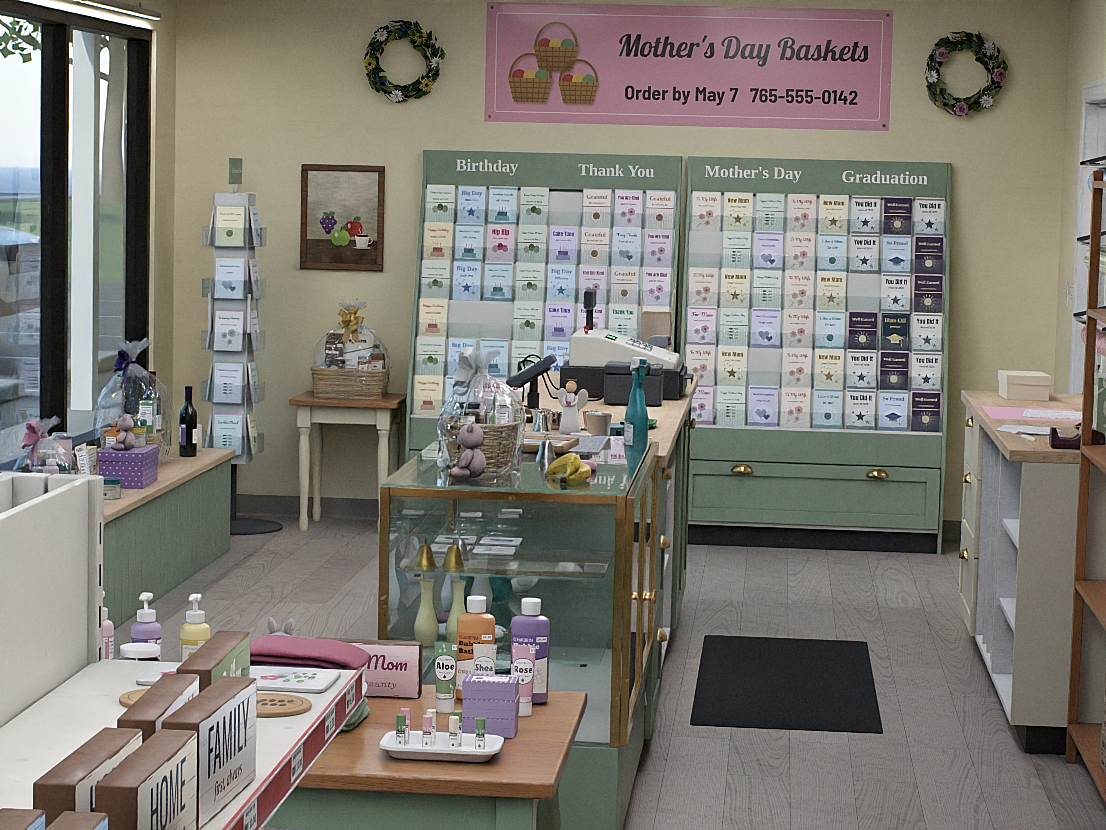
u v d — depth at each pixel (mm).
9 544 2609
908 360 11322
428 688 4631
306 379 11932
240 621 9269
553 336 11499
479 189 11657
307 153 11822
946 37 11460
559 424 7588
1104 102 10399
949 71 11506
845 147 11585
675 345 11599
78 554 2872
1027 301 11578
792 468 11301
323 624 9251
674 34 11598
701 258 11545
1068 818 6710
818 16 11532
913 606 9943
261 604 9632
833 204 11509
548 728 4327
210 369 11477
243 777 2355
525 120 11707
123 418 9522
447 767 4030
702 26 11583
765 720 7773
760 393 11336
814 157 11603
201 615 4559
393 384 11895
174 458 10497
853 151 11583
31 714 2652
